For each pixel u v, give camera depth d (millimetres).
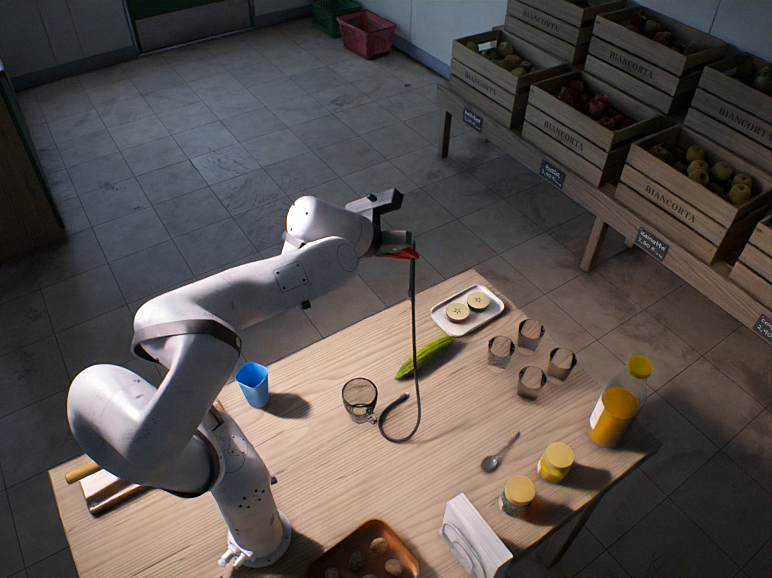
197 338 673
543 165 2743
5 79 2970
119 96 4020
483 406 1378
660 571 1846
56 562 1821
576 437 1322
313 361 1461
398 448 1297
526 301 2699
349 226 956
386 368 1451
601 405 1239
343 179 3342
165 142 3595
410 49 4501
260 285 804
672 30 2636
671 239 2304
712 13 2472
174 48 4593
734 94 2203
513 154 2897
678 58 2343
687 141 2429
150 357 756
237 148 3554
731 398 2332
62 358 2409
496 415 1361
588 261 2799
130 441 641
